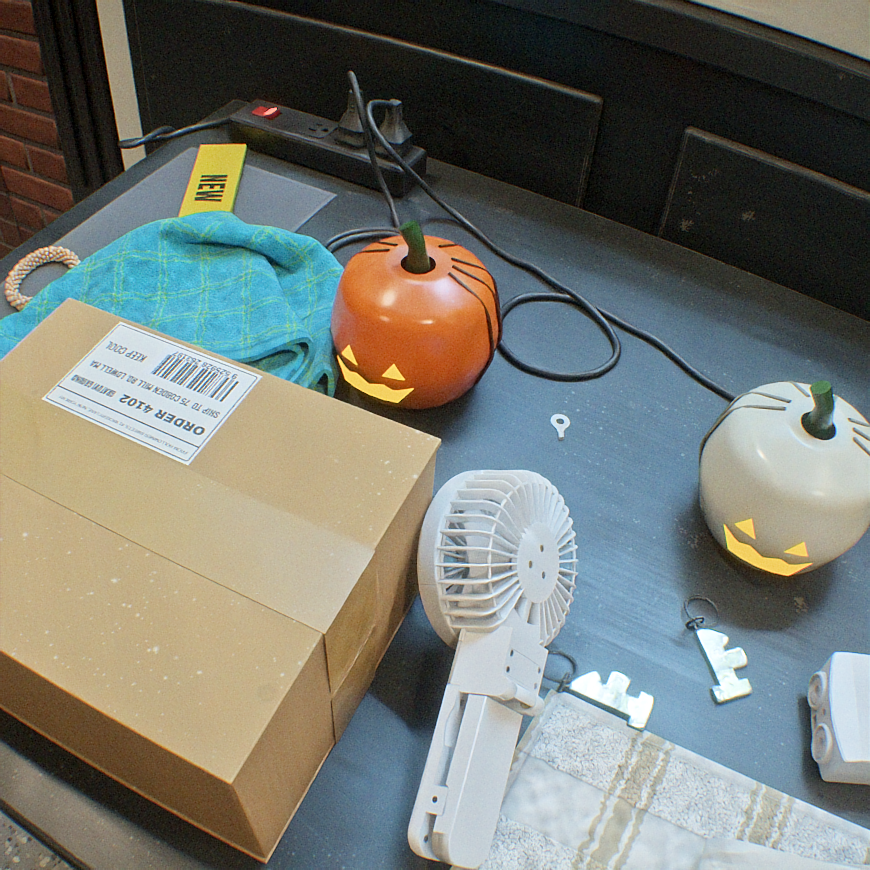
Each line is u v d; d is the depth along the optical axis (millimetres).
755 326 722
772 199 736
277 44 884
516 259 749
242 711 337
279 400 451
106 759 410
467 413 631
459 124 848
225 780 317
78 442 423
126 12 966
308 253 682
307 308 667
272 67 909
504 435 619
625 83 745
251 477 416
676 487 597
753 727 479
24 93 1258
